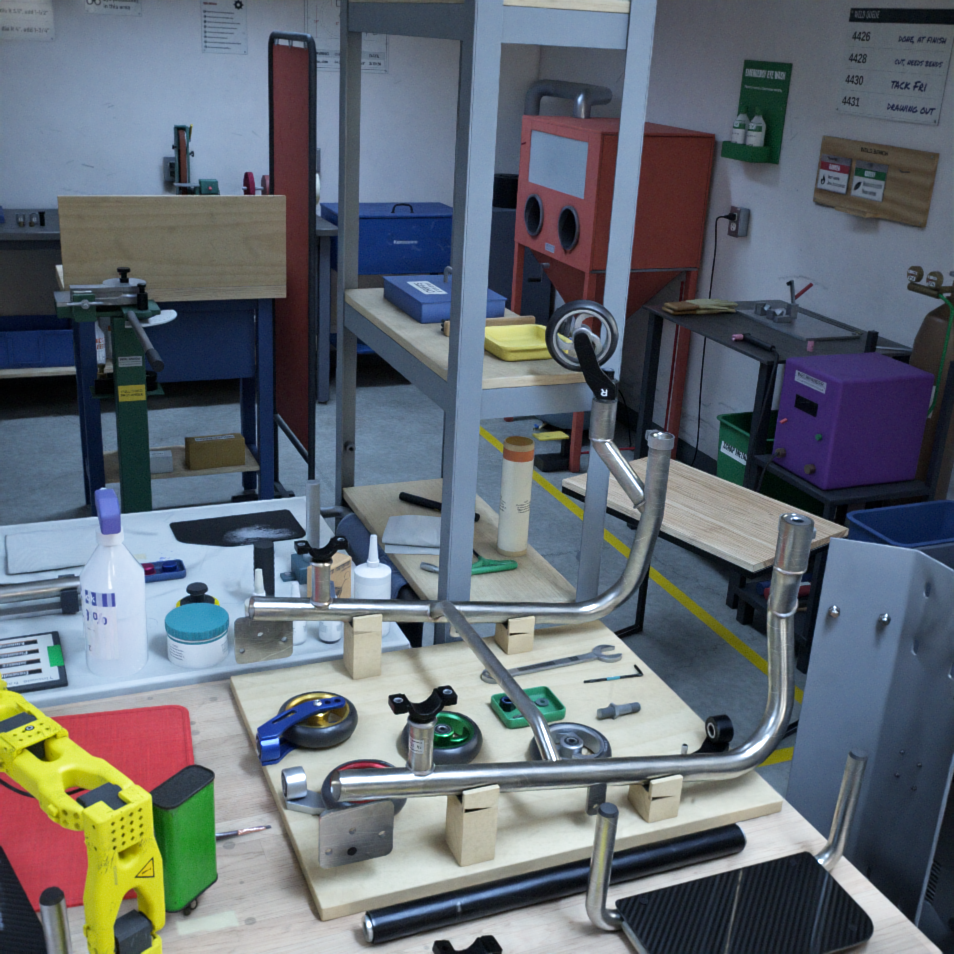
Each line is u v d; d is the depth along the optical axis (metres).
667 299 5.194
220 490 4.603
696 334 5.004
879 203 3.888
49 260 5.564
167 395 5.704
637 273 4.800
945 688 1.512
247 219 3.871
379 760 1.353
